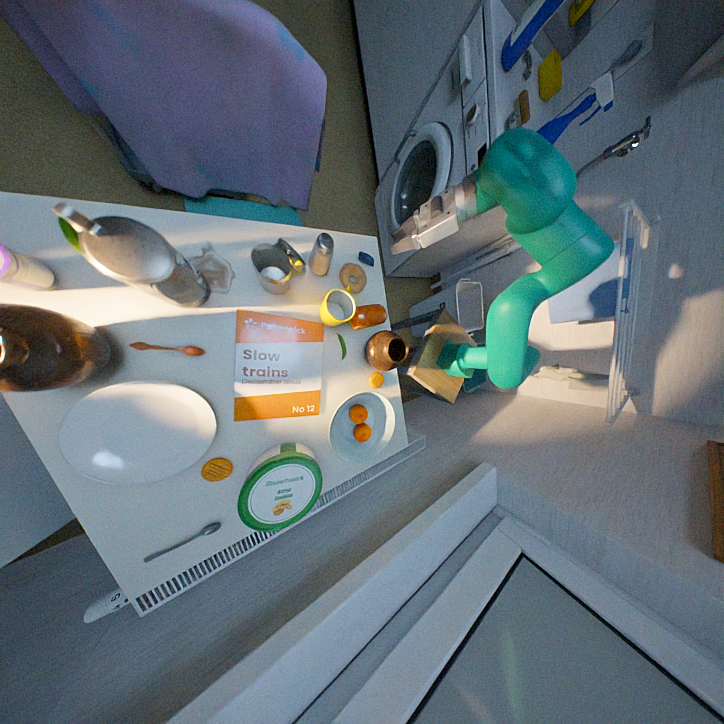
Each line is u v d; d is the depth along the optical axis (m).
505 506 0.623
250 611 0.392
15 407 0.262
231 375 0.390
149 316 0.322
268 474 0.374
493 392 1.349
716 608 0.301
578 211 0.275
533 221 0.281
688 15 0.526
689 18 0.526
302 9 0.969
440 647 0.360
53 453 0.283
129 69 0.297
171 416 0.345
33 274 0.240
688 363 0.675
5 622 0.450
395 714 0.302
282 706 0.307
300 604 0.389
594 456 0.625
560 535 0.492
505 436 0.820
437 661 0.345
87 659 0.362
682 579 0.327
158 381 0.320
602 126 0.706
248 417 0.409
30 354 0.208
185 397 0.347
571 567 0.436
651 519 0.421
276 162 0.495
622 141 0.643
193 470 0.372
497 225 0.919
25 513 0.276
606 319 0.822
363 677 0.353
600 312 0.607
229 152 0.453
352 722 0.302
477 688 0.322
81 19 0.251
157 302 0.325
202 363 0.364
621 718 0.276
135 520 0.336
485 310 1.290
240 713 0.273
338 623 0.349
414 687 0.323
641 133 0.614
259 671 0.291
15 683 0.344
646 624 0.340
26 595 0.507
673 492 0.468
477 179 0.315
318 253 0.379
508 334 0.360
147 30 0.273
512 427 0.878
